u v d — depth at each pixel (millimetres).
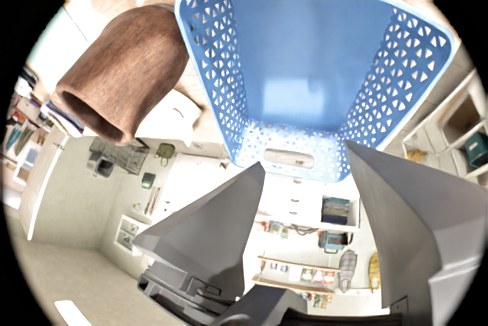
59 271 1043
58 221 1592
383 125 147
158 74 142
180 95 307
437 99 736
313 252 1959
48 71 230
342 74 192
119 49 100
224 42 154
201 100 323
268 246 2092
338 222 1681
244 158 310
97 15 135
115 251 2338
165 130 471
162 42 129
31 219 777
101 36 94
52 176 1503
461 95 447
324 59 181
